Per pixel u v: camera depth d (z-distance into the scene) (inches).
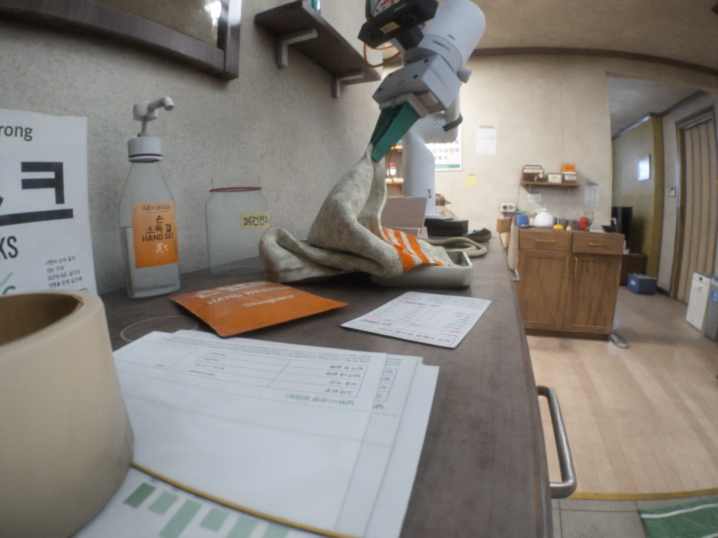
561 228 88.30
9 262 5.91
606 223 93.51
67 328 2.59
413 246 16.63
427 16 12.84
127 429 3.55
